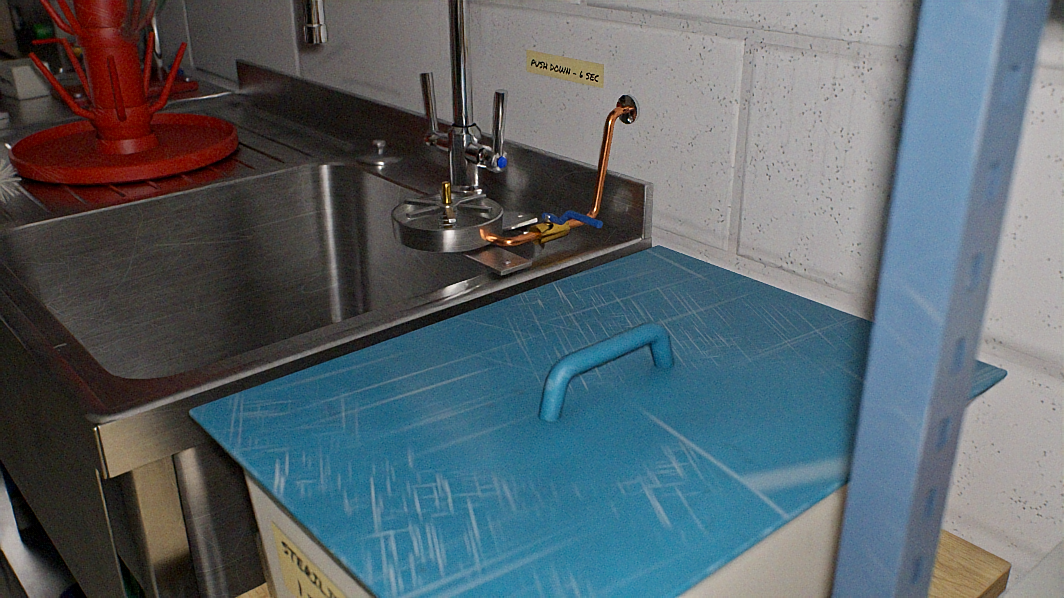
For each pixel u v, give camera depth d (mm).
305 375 742
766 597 633
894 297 404
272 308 1351
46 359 804
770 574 623
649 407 693
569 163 1111
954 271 381
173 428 753
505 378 734
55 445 883
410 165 1318
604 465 627
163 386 763
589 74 1071
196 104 1674
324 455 641
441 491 603
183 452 812
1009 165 383
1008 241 765
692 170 997
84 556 926
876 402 425
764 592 627
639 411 688
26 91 1720
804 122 879
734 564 583
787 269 940
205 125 1515
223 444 657
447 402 703
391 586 524
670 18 969
